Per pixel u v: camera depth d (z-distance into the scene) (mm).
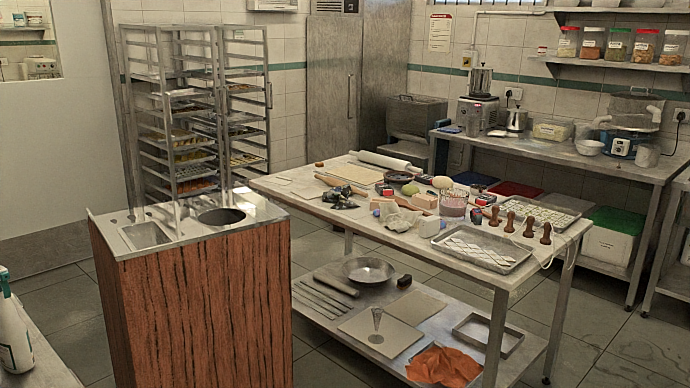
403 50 4328
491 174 4119
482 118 3658
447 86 4213
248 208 2201
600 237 3129
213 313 1904
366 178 2590
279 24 4090
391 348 2280
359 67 3985
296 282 2815
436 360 2137
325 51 4180
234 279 1916
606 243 3113
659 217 3323
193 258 1786
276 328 2114
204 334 1908
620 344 2719
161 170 3660
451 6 4014
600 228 3114
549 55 3514
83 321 2813
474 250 1815
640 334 2809
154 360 1813
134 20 3254
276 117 4314
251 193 2239
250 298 1987
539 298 3144
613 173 2876
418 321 2498
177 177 3260
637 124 2971
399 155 4097
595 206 3596
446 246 1841
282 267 2037
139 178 3512
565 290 2221
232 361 2026
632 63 3037
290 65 4280
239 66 3916
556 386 2400
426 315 2549
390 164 2729
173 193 3191
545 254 1819
